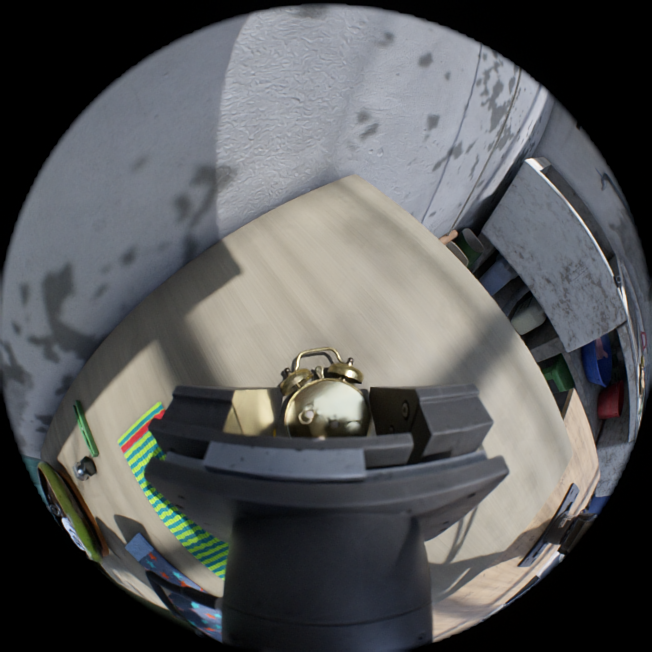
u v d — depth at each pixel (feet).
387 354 0.609
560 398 0.847
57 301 0.355
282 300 0.656
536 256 2.099
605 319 1.266
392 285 0.672
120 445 0.492
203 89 0.260
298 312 0.644
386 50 0.297
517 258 2.427
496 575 0.414
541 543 0.402
